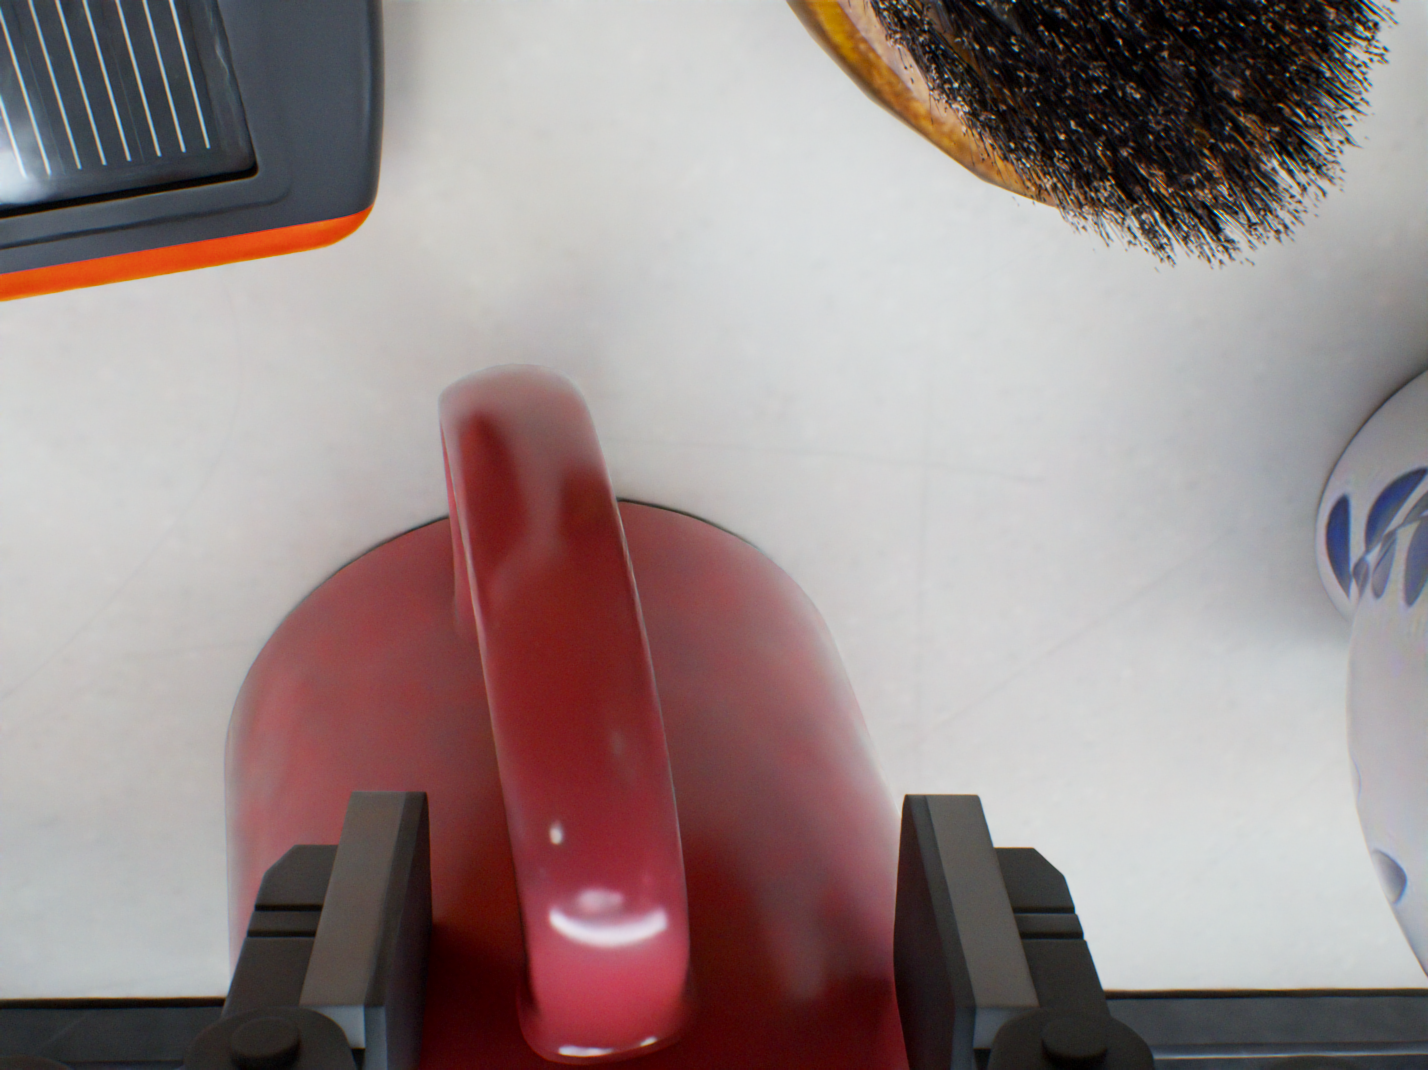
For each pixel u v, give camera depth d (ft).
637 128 0.761
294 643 0.839
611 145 0.763
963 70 0.670
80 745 0.881
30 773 0.885
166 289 0.763
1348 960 1.138
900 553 0.905
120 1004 0.977
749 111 0.765
